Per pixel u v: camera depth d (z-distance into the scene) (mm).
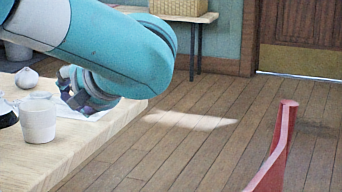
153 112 3271
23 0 428
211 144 2845
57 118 1072
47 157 905
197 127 3062
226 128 3057
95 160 2636
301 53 3965
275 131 958
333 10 3813
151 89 572
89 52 497
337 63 3903
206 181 2458
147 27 560
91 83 633
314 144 2872
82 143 962
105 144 2816
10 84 1269
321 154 2756
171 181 2450
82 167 2562
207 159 2674
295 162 2662
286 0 3901
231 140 2900
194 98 3527
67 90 776
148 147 2792
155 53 543
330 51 3895
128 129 3012
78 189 2361
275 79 3963
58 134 997
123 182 2431
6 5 414
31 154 914
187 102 3452
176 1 3715
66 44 477
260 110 3344
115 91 579
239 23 3906
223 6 3909
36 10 439
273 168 723
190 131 3012
